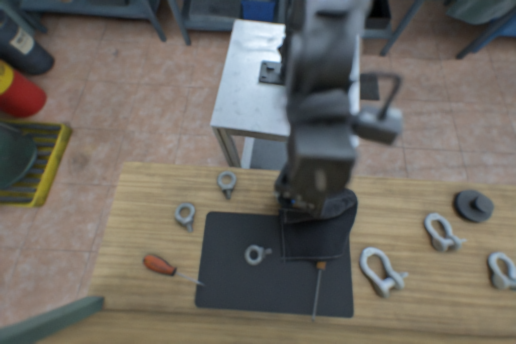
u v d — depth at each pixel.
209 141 1.485
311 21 0.186
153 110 1.553
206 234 0.481
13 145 1.237
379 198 0.514
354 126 0.235
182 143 1.478
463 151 1.486
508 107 1.595
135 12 1.542
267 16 1.541
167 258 0.468
